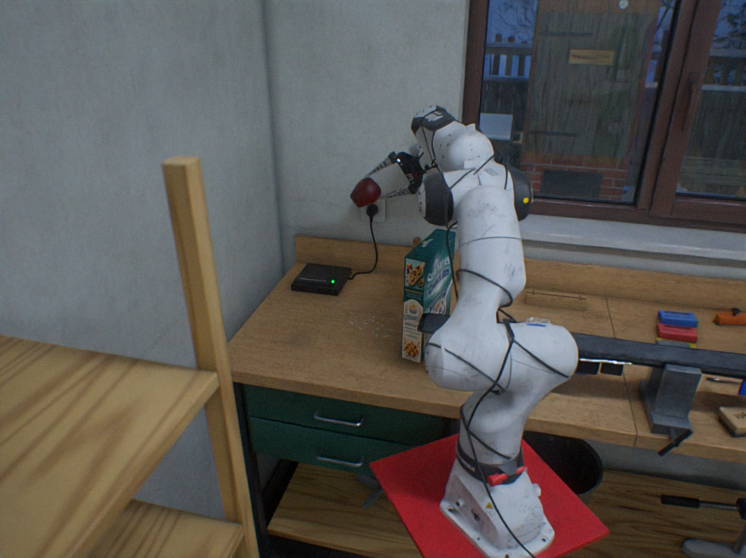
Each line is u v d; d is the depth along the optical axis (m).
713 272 1.685
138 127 1.171
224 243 1.602
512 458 0.996
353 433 1.491
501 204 0.956
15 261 0.906
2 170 0.861
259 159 1.762
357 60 1.665
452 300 1.767
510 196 1.046
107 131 1.081
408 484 1.126
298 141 1.828
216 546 0.787
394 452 1.485
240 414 1.577
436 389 1.379
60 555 0.463
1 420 0.610
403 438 1.455
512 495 0.987
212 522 0.823
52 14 0.917
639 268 1.737
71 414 0.619
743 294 1.668
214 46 1.424
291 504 1.943
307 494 1.982
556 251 1.780
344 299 1.774
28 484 0.530
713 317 1.669
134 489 0.544
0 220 0.868
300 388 1.421
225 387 0.715
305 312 1.705
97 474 0.542
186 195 0.586
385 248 1.900
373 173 1.659
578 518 1.049
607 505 1.929
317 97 1.746
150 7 1.160
